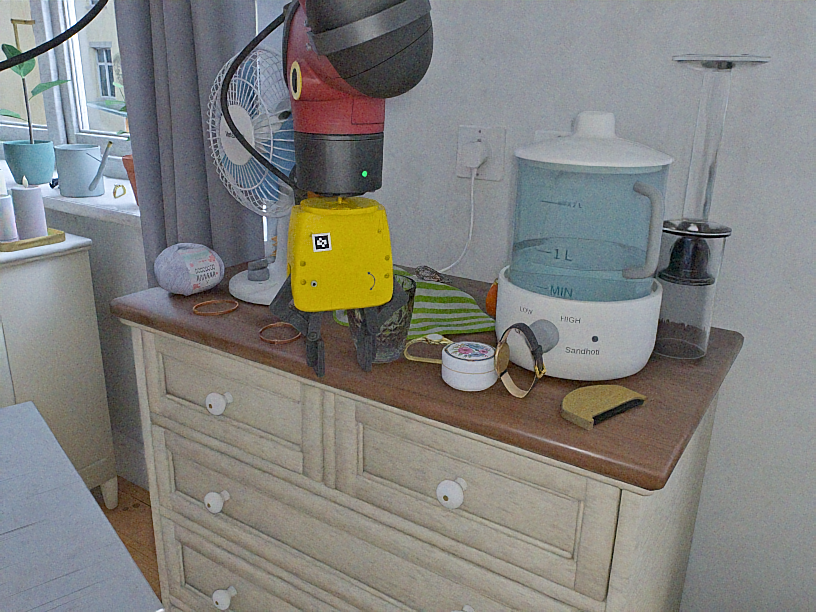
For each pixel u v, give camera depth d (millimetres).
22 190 1562
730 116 886
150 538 1795
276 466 912
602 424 668
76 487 564
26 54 545
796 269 889
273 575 983
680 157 932
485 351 739
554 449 643
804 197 864
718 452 1006
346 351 829
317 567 921
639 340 742
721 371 802
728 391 976
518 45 1016
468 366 717
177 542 1101
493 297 928
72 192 1799
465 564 769
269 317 937
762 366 942
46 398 1676
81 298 1702
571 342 730
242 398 925
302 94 569
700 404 716
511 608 753
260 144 946
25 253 1546
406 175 1181
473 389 727
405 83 500
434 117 1123
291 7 583
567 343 731
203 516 1035
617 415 687
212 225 1233
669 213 958
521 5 998
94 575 467
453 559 777
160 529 1115
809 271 882
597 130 726
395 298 706
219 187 1195
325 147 606
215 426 961
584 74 974
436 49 1090
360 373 769
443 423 721
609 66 952
